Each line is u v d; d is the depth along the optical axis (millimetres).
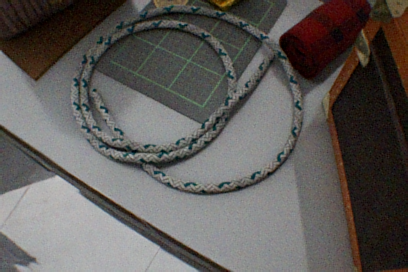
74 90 435
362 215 334
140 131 423
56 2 464
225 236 373
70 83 452
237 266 361
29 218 1358
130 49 467
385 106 278
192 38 472
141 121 428
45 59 464
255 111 430
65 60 467
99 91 446
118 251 1307
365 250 327
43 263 1288
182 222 380
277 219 379
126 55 464
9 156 1465
